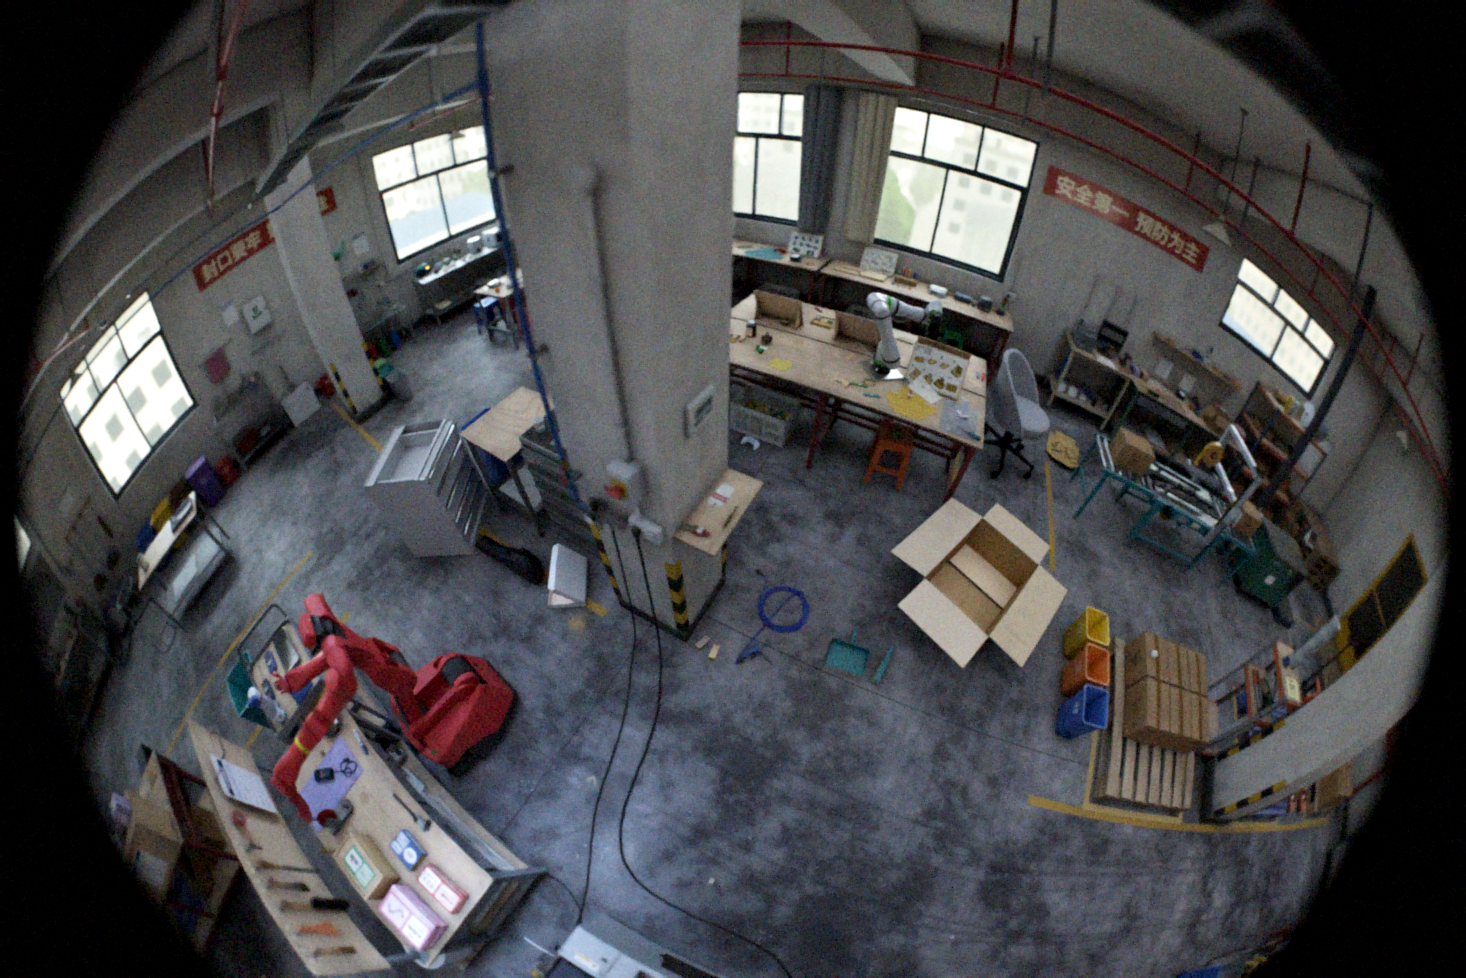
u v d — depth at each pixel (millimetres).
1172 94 1324
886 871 1572
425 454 2688
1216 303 2768
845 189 4605
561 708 2177
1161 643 1961
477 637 2426
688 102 836
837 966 1205
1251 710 1171
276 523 2855
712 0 680
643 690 2298
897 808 1818
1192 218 2444
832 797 1887
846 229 4857
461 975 926
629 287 1030
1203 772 1450
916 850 1637
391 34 374
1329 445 2046
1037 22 1518
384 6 576
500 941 1160
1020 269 4154
